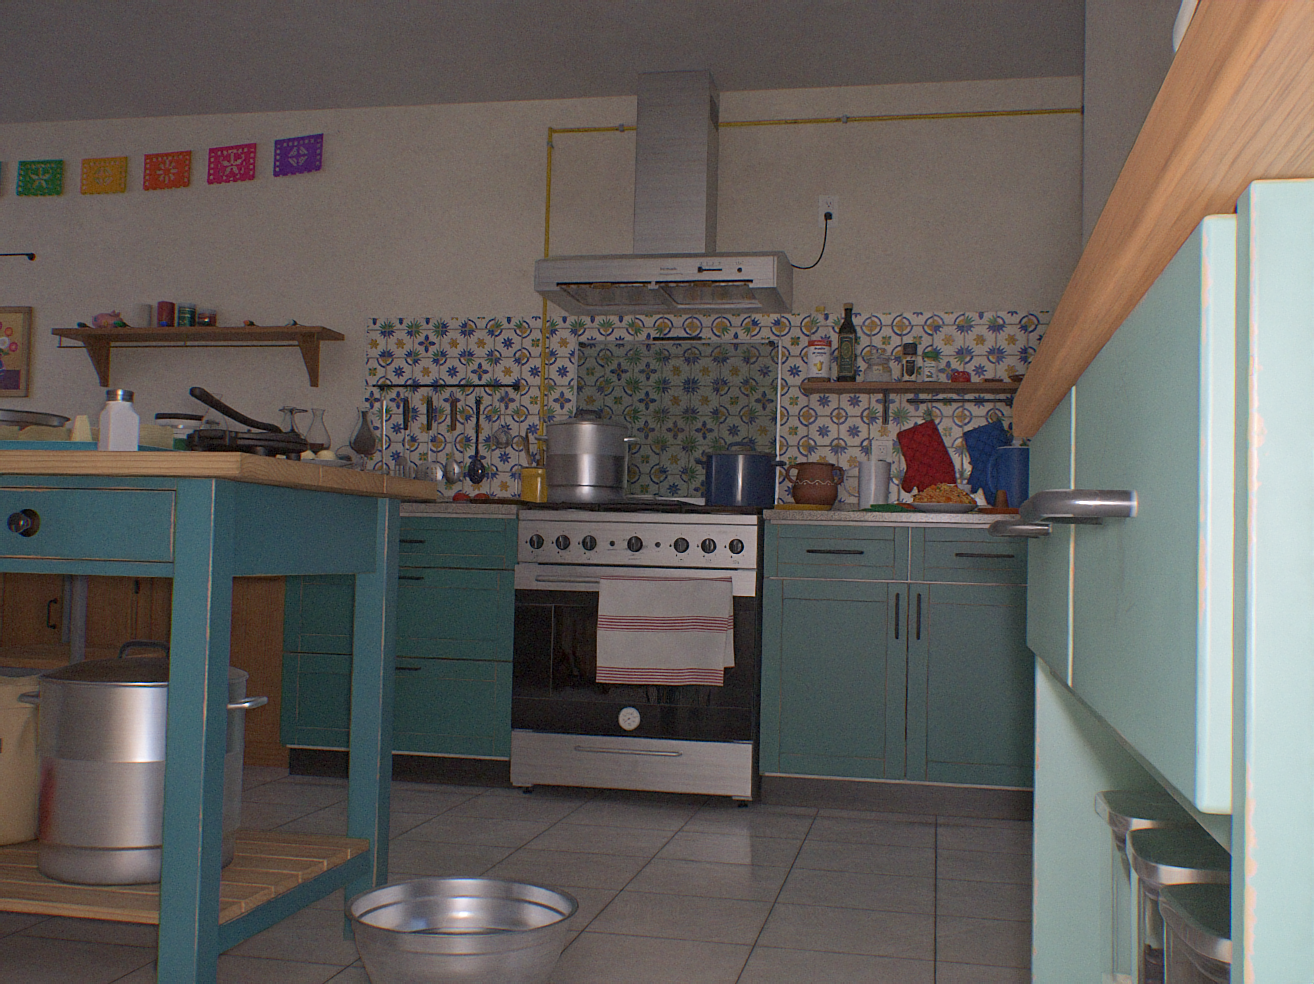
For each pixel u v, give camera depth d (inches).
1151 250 17.12
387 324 201.48
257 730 184.82
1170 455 16.33
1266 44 10.31
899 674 161.35
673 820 155.68
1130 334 19.96
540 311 196.93
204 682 80.05
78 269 212.54
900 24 166.86
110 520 81.89
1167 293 16.75
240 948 102.31
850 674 162.75
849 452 186.86
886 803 164.06
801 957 103.69
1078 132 182.74
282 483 86.93
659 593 161.93
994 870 134.60
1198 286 14.73
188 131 209.74
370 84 193.47
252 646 185.80
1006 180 184.38
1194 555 14.69
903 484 182.37
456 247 199.99
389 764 106.98
